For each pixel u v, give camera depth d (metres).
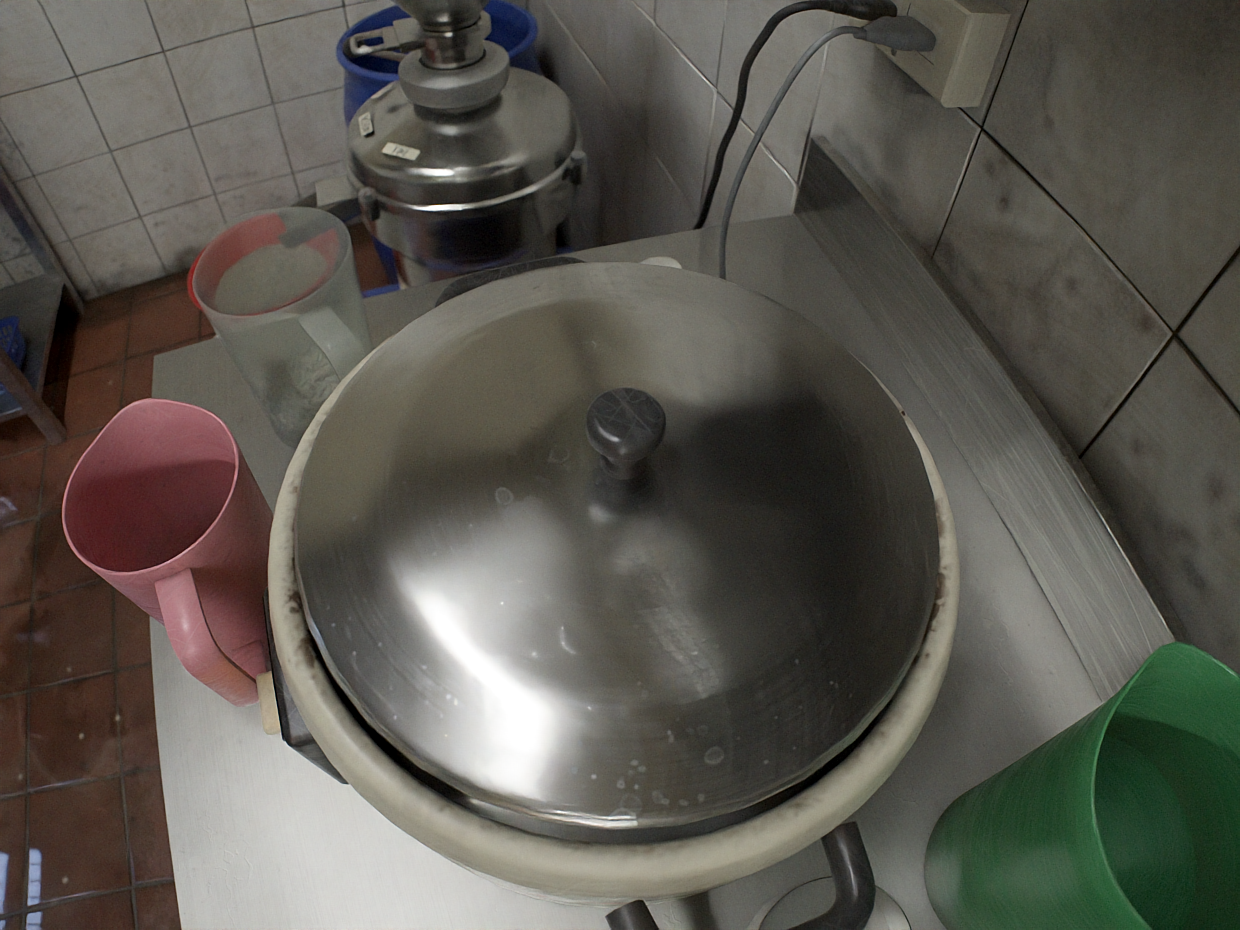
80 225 1.604
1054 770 0.279
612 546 0.269
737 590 0.263
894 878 0.391
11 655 1.242
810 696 0.248
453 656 0.251
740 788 0.235
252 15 1.378
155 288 1.796
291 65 1.505
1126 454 0.420
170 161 1.576
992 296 0.512
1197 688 0.279
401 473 0.289
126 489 0.402
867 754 0.258
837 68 0.605
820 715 0.246
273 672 0.338
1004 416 0.498
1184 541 0.384
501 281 0.360
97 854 1.055
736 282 0.655
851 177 0.604
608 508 0.277
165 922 1.005
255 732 0.434
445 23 0.739
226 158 1.630
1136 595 0.403
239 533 0.369
